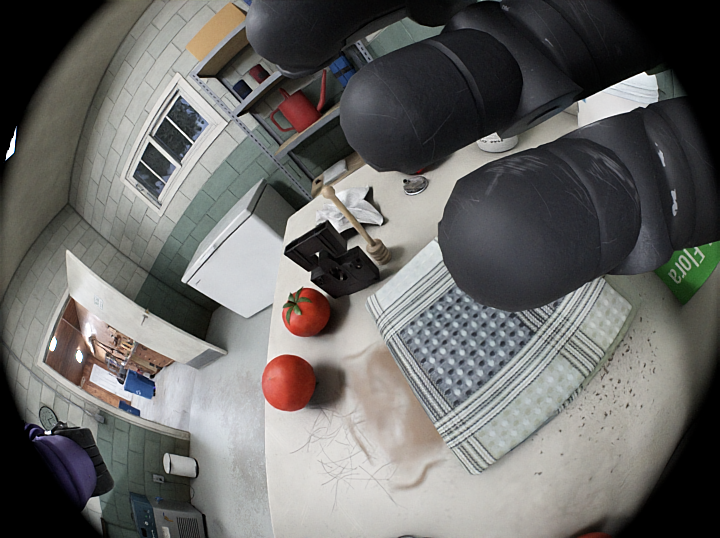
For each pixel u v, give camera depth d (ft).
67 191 2.909
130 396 17.919
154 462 3.428
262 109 4.269
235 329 7.354
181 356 6.539
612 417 0.180
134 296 6.120
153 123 3.474
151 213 5.389
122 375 11.290
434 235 0.759
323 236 0.610
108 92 1.919
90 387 11.864
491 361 0.395
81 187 3.350
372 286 0.790
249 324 6.937
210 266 5.079
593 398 0.240
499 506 0.221
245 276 5.544
